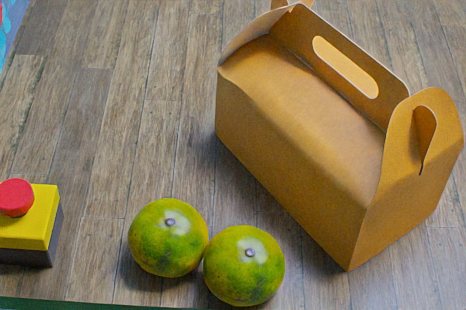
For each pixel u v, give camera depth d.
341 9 0.982
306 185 0.660
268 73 0.693
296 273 0.668
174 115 0.814
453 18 0.983
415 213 0.685
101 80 0.853
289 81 0.683
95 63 0.875
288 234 0.700
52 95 0.830
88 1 0.971
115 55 0.888
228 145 0.774
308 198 0.668
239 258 0.604
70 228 0.693
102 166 0.754
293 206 0.702
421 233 0.707
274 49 0.713
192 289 0.650
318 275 0.667
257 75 0.695
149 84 0.851
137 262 0.639
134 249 0.632
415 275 0.670
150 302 0.638
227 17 0.955
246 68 0.704
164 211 0.632
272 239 0.631
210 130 0.799
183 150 0.775
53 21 0.935
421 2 1.008
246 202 0.727
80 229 0.693
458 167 0.775
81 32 0.920
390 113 0.616
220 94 0.737
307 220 0.689
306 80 0.682
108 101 0.826
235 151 0.764
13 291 0.638
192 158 0.768
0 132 0.783
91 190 0.729
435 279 0.667
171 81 0.856
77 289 0.644
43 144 0.773
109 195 0.726
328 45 0.735
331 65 0.701
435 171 0.640
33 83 0.844
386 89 0.606
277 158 0.686
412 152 0.595
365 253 0.664
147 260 0.625
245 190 0.739
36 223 0.630
